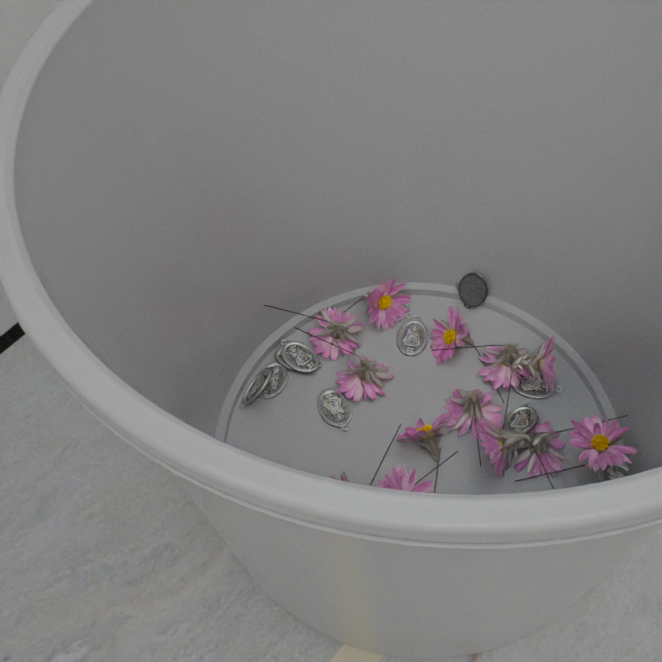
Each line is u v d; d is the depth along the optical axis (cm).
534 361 45.5
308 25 37.5
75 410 48.7
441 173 44.7
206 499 27.0
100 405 20.4
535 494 18.6
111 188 33.1
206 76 36.2
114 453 47.0
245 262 44.6
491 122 41.6
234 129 39.0
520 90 39.7
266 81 38.5
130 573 43.2
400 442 45.9
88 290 30.1
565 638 40.2
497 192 44.6
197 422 43.1
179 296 40.2
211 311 43.6
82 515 45.1
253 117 39.3
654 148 36.8
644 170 37.9
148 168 35.5
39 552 44.1
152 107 34.5
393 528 18.4
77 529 44.7
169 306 39.3
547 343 45.3
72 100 29.9
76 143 30.4
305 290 49.4
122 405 20.3
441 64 39.8
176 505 45.1
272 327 49.5
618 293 42.7
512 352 46.5
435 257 49.5
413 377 48.2
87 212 31.2
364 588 27.7
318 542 24.0
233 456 19.4
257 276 45.9
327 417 46.9
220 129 38.4
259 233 44.2
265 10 36.1
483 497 18.6
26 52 28.2
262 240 44.6
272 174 42.2
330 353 48.9
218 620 41.6
